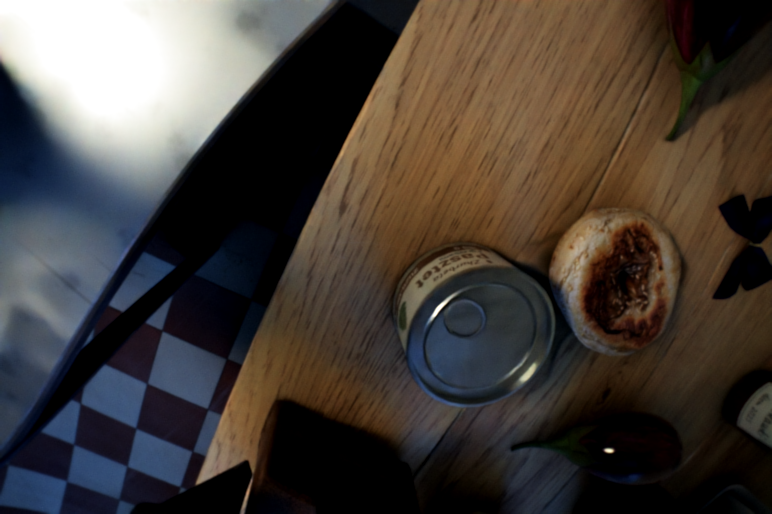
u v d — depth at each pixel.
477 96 0.188
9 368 0.203
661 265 0.193
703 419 0.294
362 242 0.204
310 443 0.204
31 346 0.201
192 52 0.168
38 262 0.187
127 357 0.991
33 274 0.188
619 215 0.185
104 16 0.155
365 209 0.199
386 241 0.205
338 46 0.265
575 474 0.287
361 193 0.196
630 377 0.260
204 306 0.975
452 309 0.174
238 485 0.179
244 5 0.164
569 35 0.182
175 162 0.183
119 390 1.019
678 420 0.288
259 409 0.227
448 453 0.257
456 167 0.198
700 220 0.228
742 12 0.145
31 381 0.208
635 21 0.183
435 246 0.209
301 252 0.201
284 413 0.213
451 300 0.173
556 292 0.202
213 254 0.897
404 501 0.209
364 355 0.224
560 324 0.236
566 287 0.195
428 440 0.250
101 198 0.183
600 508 0.283
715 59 0.161
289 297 0.208
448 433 0.251
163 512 0.126
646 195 0.216
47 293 0.193
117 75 0.165
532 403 0.253
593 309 0.197
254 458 0.239
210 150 0.206
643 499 0.259
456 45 0.179
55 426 1.031
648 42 0.187
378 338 0.222
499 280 0.173
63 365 0.222
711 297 0.250
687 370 0.270
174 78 0.171
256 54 0.173
